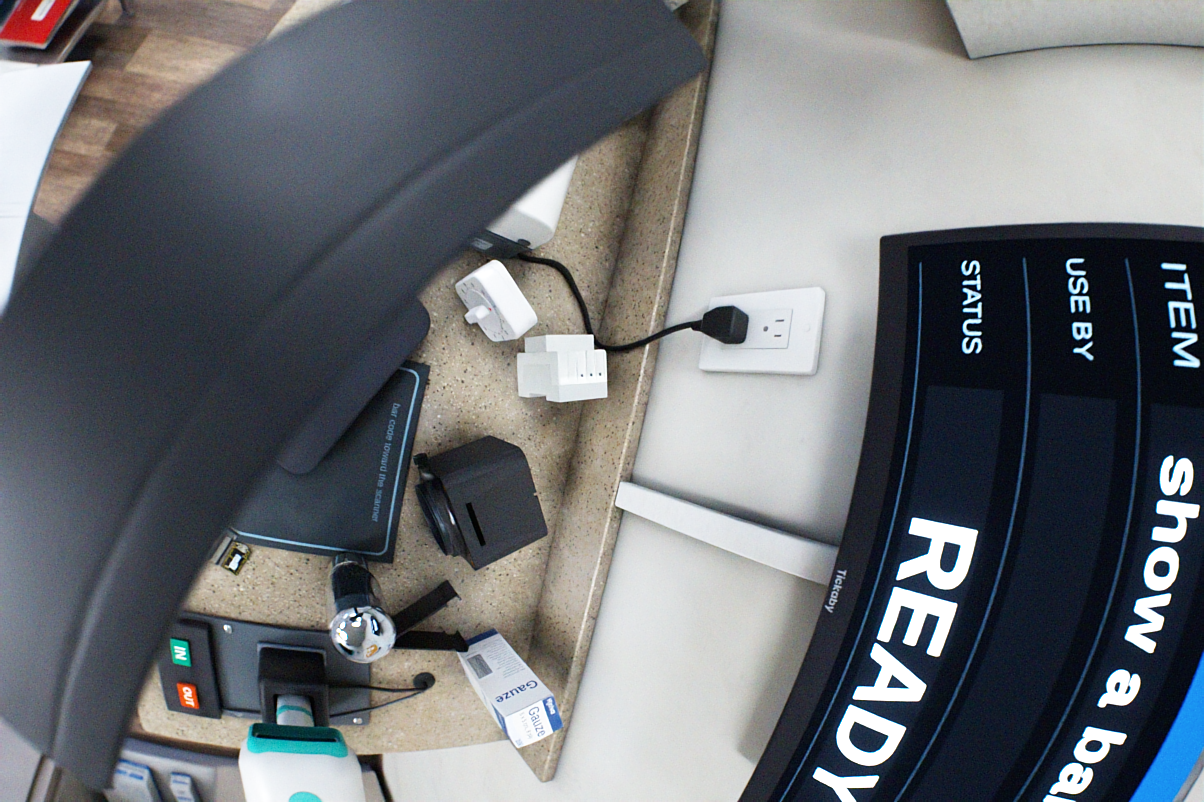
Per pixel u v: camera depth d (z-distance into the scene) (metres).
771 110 0.377
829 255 0.305
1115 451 0.090
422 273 0.060
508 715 0.316
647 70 0.083
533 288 0.450
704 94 0.464
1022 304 0.135
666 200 0.457
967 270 0.160
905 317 0.187
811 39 0.340
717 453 0.357
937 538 0.153
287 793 0.148
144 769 0.474
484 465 0.343
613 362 0.469
